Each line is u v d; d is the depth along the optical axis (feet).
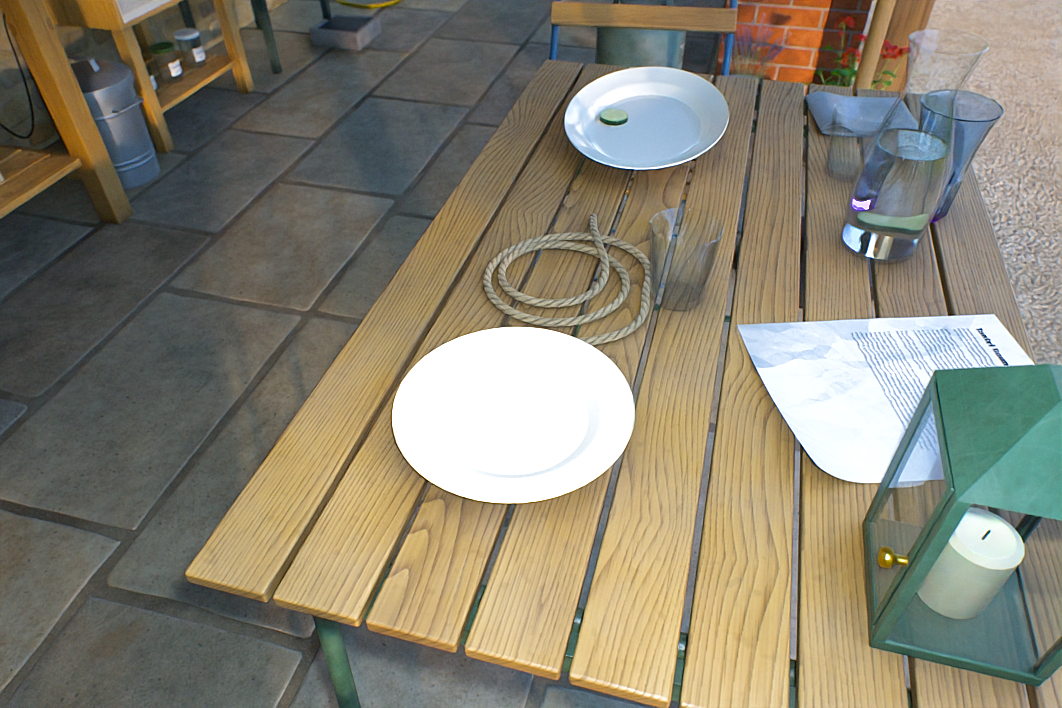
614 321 2.626
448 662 4.152
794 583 4.493
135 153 7.963
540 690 4.037
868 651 1.726
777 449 2.182
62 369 5.974
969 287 2.750
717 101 3.779
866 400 2.323
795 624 4.298
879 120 3.738
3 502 5.009
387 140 8.913
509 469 2.115
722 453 2.172
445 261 2.909
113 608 4.417
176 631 4.306
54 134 8.968
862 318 2.624
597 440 2.141
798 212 3.149
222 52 11.117
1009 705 1.632
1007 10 12.155
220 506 4.957
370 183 8.150
